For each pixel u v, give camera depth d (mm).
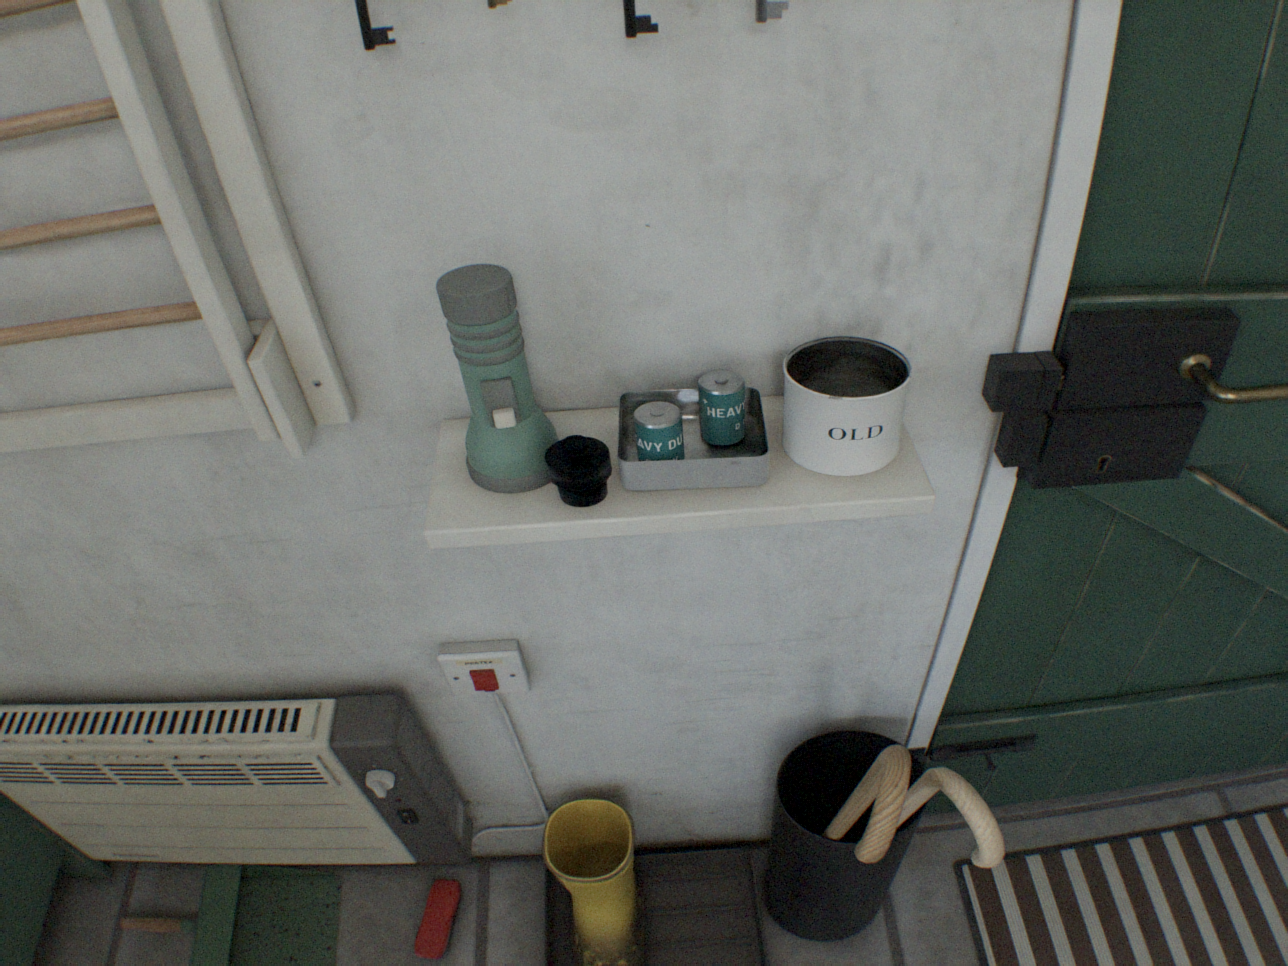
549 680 1127
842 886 1190
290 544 927
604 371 784
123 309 709
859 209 677
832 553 971
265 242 649
